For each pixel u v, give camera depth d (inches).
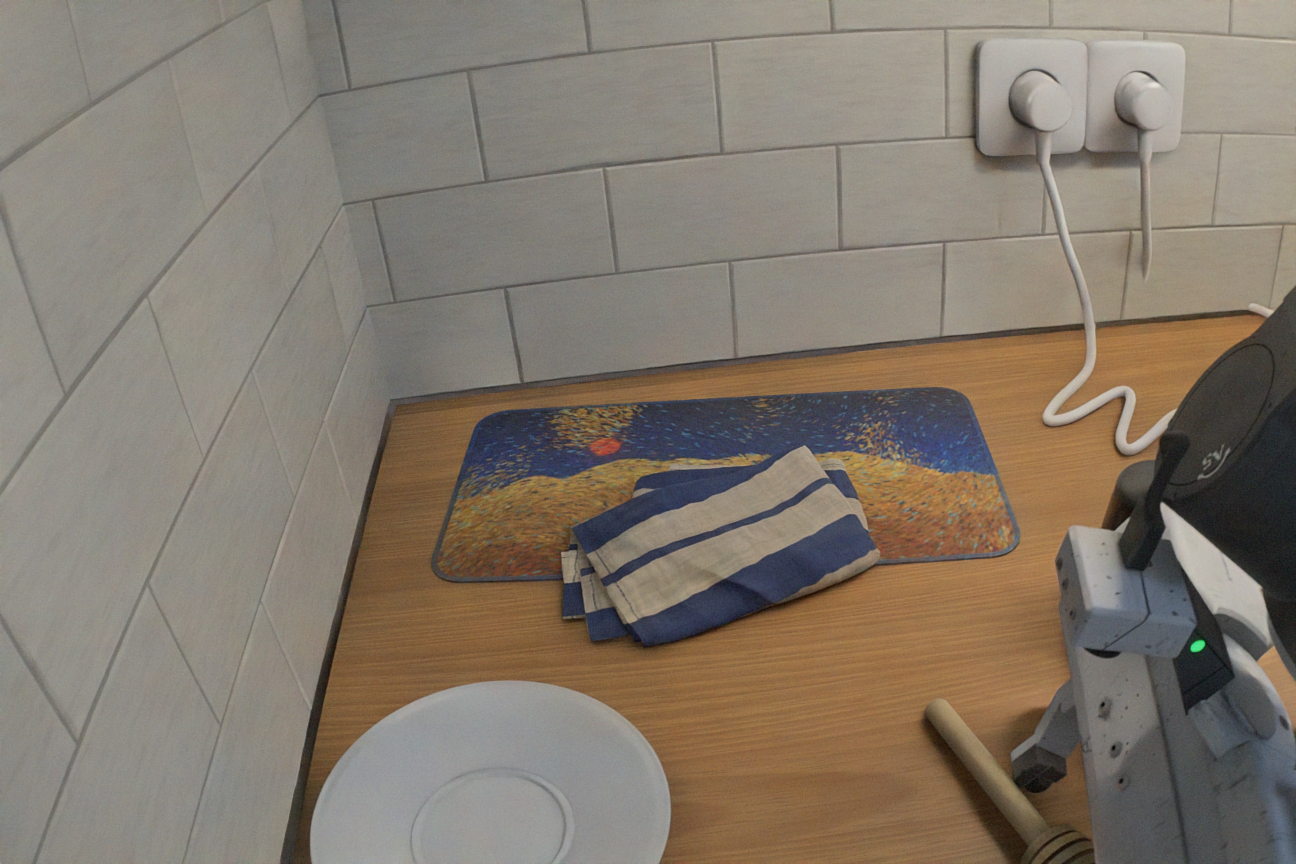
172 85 14.59
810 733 16.99
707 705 17.83
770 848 15.10
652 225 25.63
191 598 14.02
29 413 10.17
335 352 23.07
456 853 15.34
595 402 26.92
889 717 17.03
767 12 22.64
